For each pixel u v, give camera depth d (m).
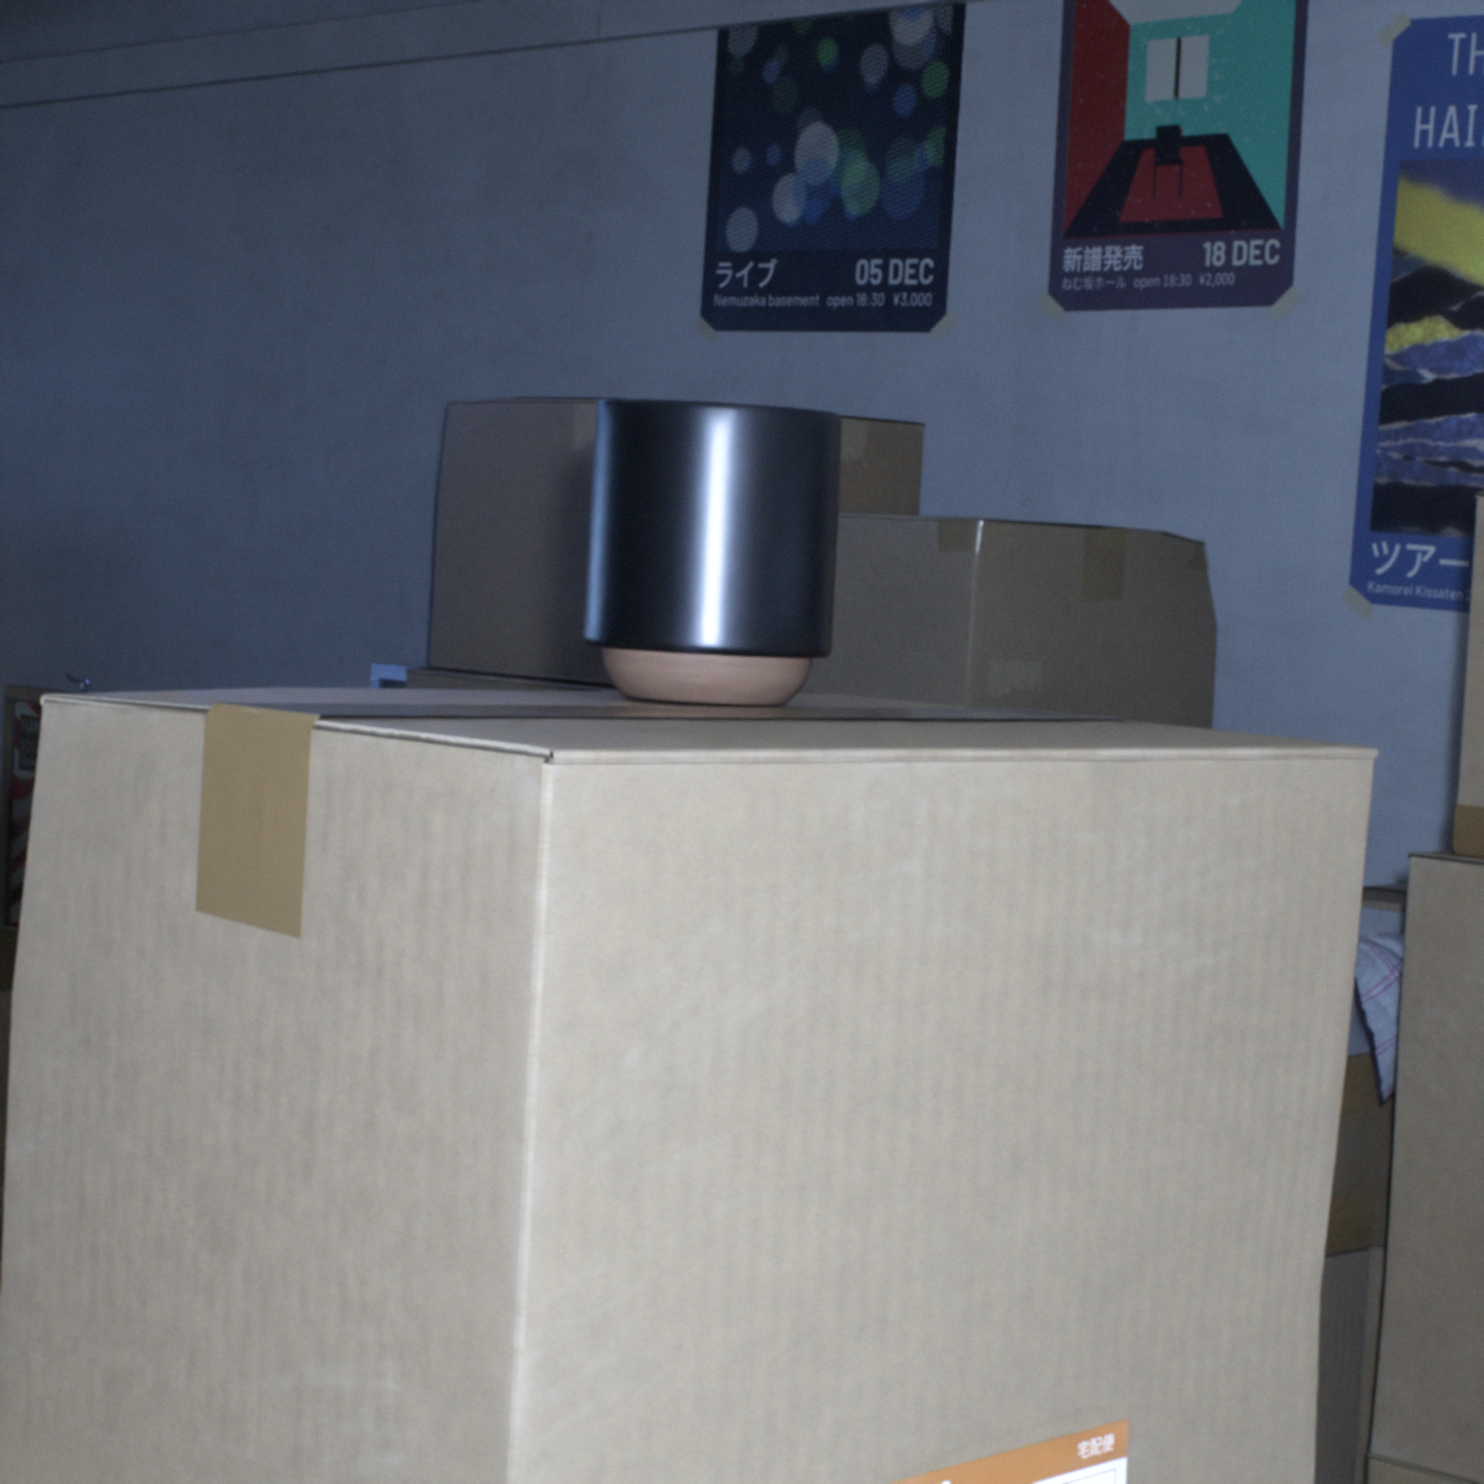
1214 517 3.150
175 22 4.391
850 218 3.493
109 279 4.504
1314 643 3.067
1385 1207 2.140
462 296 3.959
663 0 3.667
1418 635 2.985
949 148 3.392
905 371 3.439
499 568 3.072
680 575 1.082
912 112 3.429
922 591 2.697
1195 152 3.163
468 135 3.951
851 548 2.757
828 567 1.107
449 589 3.125
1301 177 3.076
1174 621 2.819
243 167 4.280
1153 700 2.808
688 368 3.676
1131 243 3.220
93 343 4.533
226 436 4.308
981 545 2.658
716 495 1.080
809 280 3.538
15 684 4.677
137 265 4.455
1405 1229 1.885
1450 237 2.957
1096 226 3.252
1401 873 2.998
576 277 3.811
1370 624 3.022
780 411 1.084
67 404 4.580
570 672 2.999
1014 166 3.330
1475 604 1.863
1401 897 2.367
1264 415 3.108
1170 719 2.825
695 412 1.079
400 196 4.045
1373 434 3.017
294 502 4.201
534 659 3.035
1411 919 1.881
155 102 4.424
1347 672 3.041
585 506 2.984
